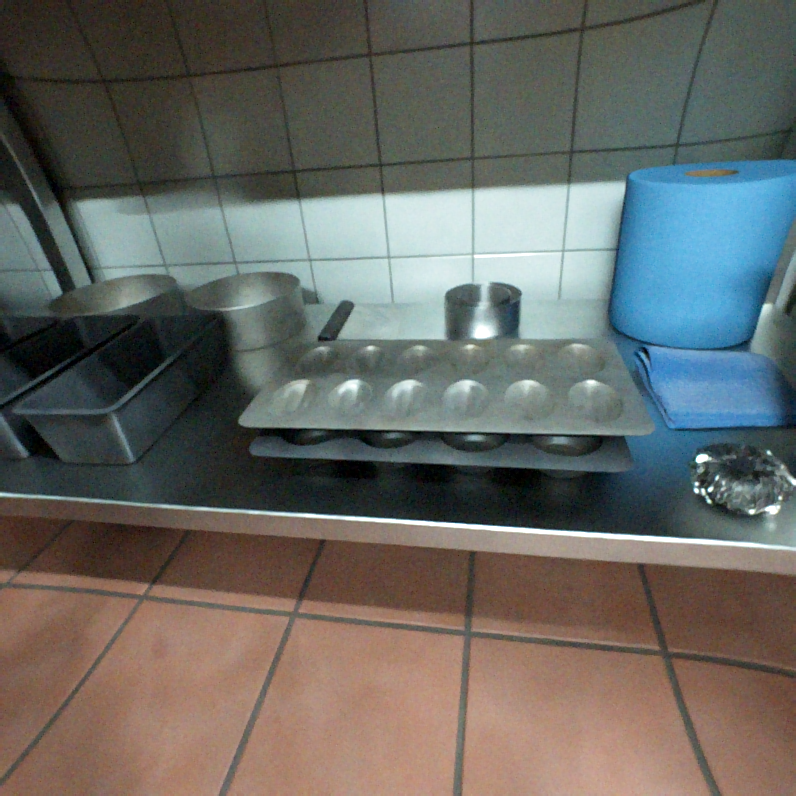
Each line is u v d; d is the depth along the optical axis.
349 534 0.440
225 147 0.834
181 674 0.519
